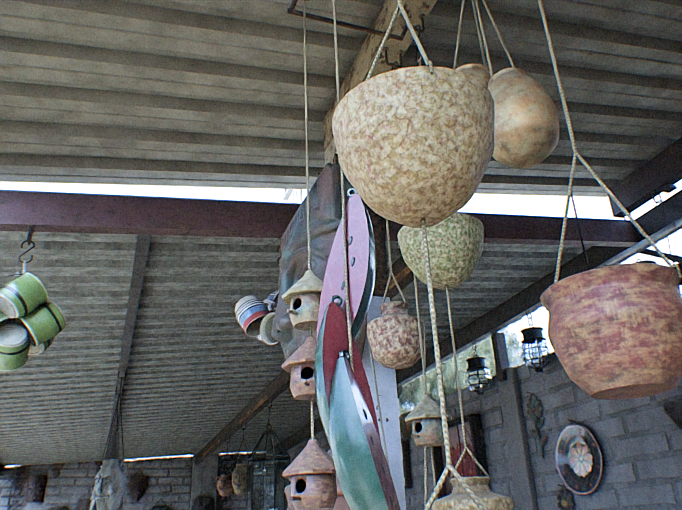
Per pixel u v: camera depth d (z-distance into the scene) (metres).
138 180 1.882
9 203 1.670
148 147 1.747
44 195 1.712
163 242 2.116
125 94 1.571
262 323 1.769
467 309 3.412
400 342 1.156
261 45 1.465
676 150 2.261
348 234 0.777
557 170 2.321
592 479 2.686
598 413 2.724
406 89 0.542
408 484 4.269
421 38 1.530
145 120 1.641
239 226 1.883
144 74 1.490
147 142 1.726
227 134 1.798
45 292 1.544
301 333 1.301
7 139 1.612
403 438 4.480
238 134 1.807
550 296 0.684
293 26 1.461
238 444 7.074
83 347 3.051
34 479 6.751
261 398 4.567
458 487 0.897
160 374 3.725
